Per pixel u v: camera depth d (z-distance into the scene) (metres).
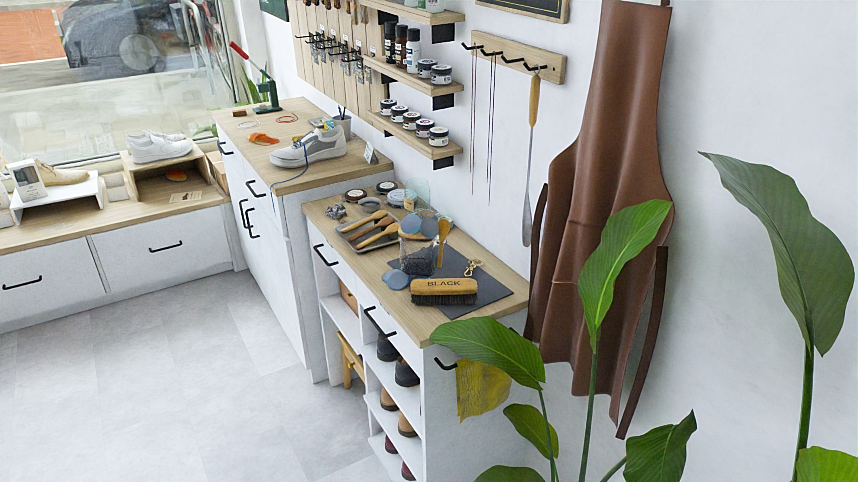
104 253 2.719
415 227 1.496
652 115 0.988
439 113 1.728
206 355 2.555
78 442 2.148
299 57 2.675
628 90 1.031
